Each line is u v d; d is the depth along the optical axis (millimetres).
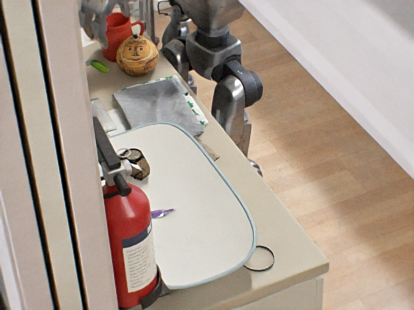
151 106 2438
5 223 1506
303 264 2058
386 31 317
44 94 1400
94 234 1591
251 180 2258
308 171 3501
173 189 2165
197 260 2003
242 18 4255
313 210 3352
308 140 3629
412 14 318
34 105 1403
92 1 2418
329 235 3261
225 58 2726
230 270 1971
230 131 2742
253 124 3709
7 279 1615
